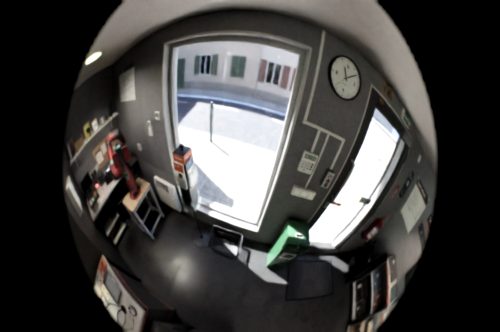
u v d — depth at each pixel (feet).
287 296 3.894
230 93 25.939
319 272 4.677
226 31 1.868
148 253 3.899
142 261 3.451
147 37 1.802
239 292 3.955
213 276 4.272
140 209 5.308
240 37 2.100
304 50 1.972
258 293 4.007
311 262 5.133
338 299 3.270
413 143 1.293
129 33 0.867
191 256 4.660
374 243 3.866
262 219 4.636
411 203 1.640
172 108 3.367
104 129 3.013
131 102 3.191
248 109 20.361
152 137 3.842
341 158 2.748
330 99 2.162
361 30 0.598
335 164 2.880
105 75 1.846
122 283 1.069
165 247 4.508
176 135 3.979
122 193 4.043
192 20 1.699
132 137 4.204
